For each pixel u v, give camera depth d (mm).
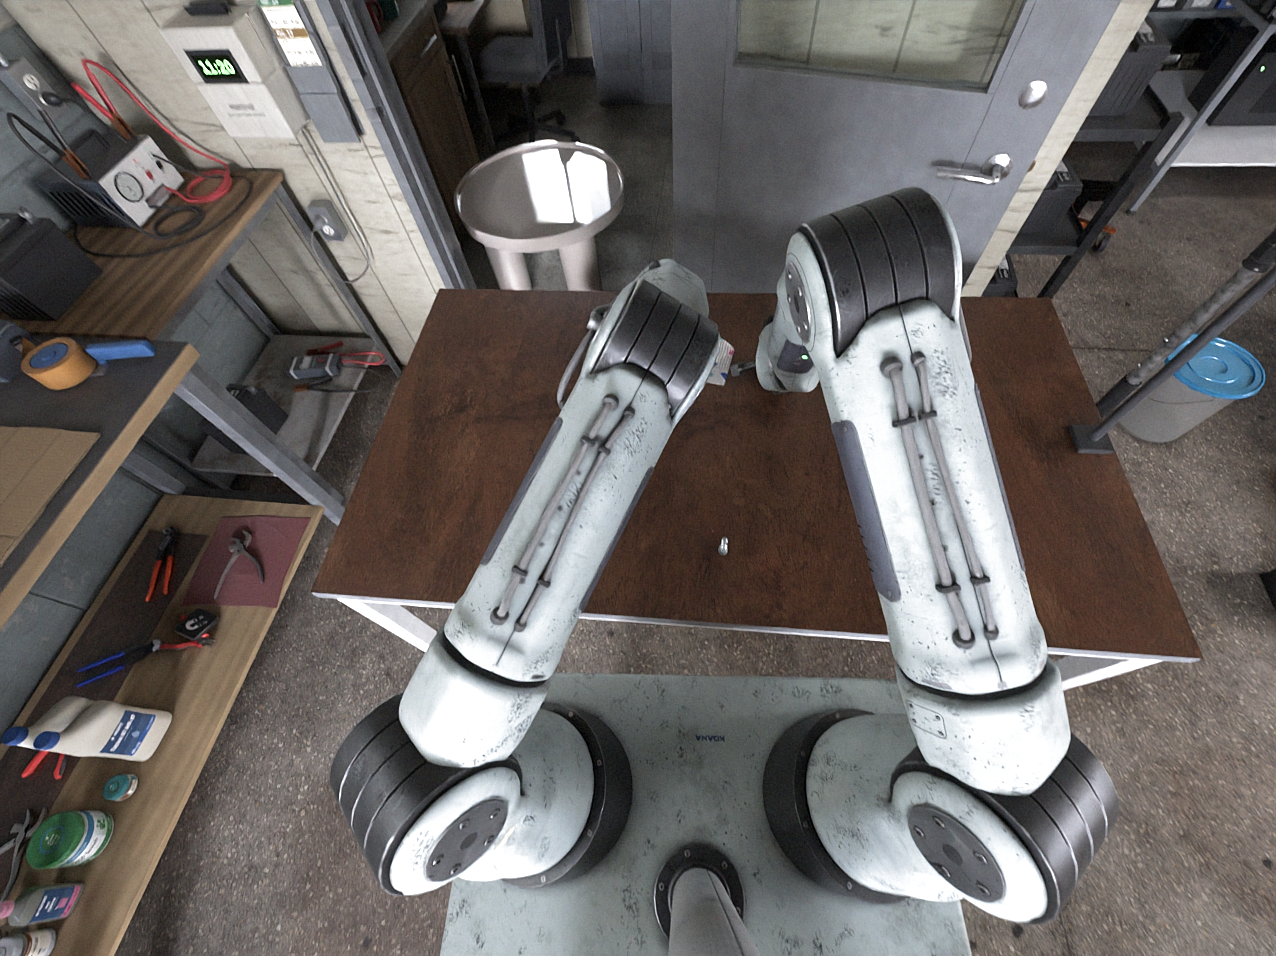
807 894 527
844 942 507
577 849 513
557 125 3371
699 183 1461
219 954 1351
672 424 449
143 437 1731
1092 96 1252
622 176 2212
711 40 1182
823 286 341
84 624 1585
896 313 337
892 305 339
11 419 1128
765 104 1245
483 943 522
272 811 1508
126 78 1467
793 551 940
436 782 379
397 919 1367
